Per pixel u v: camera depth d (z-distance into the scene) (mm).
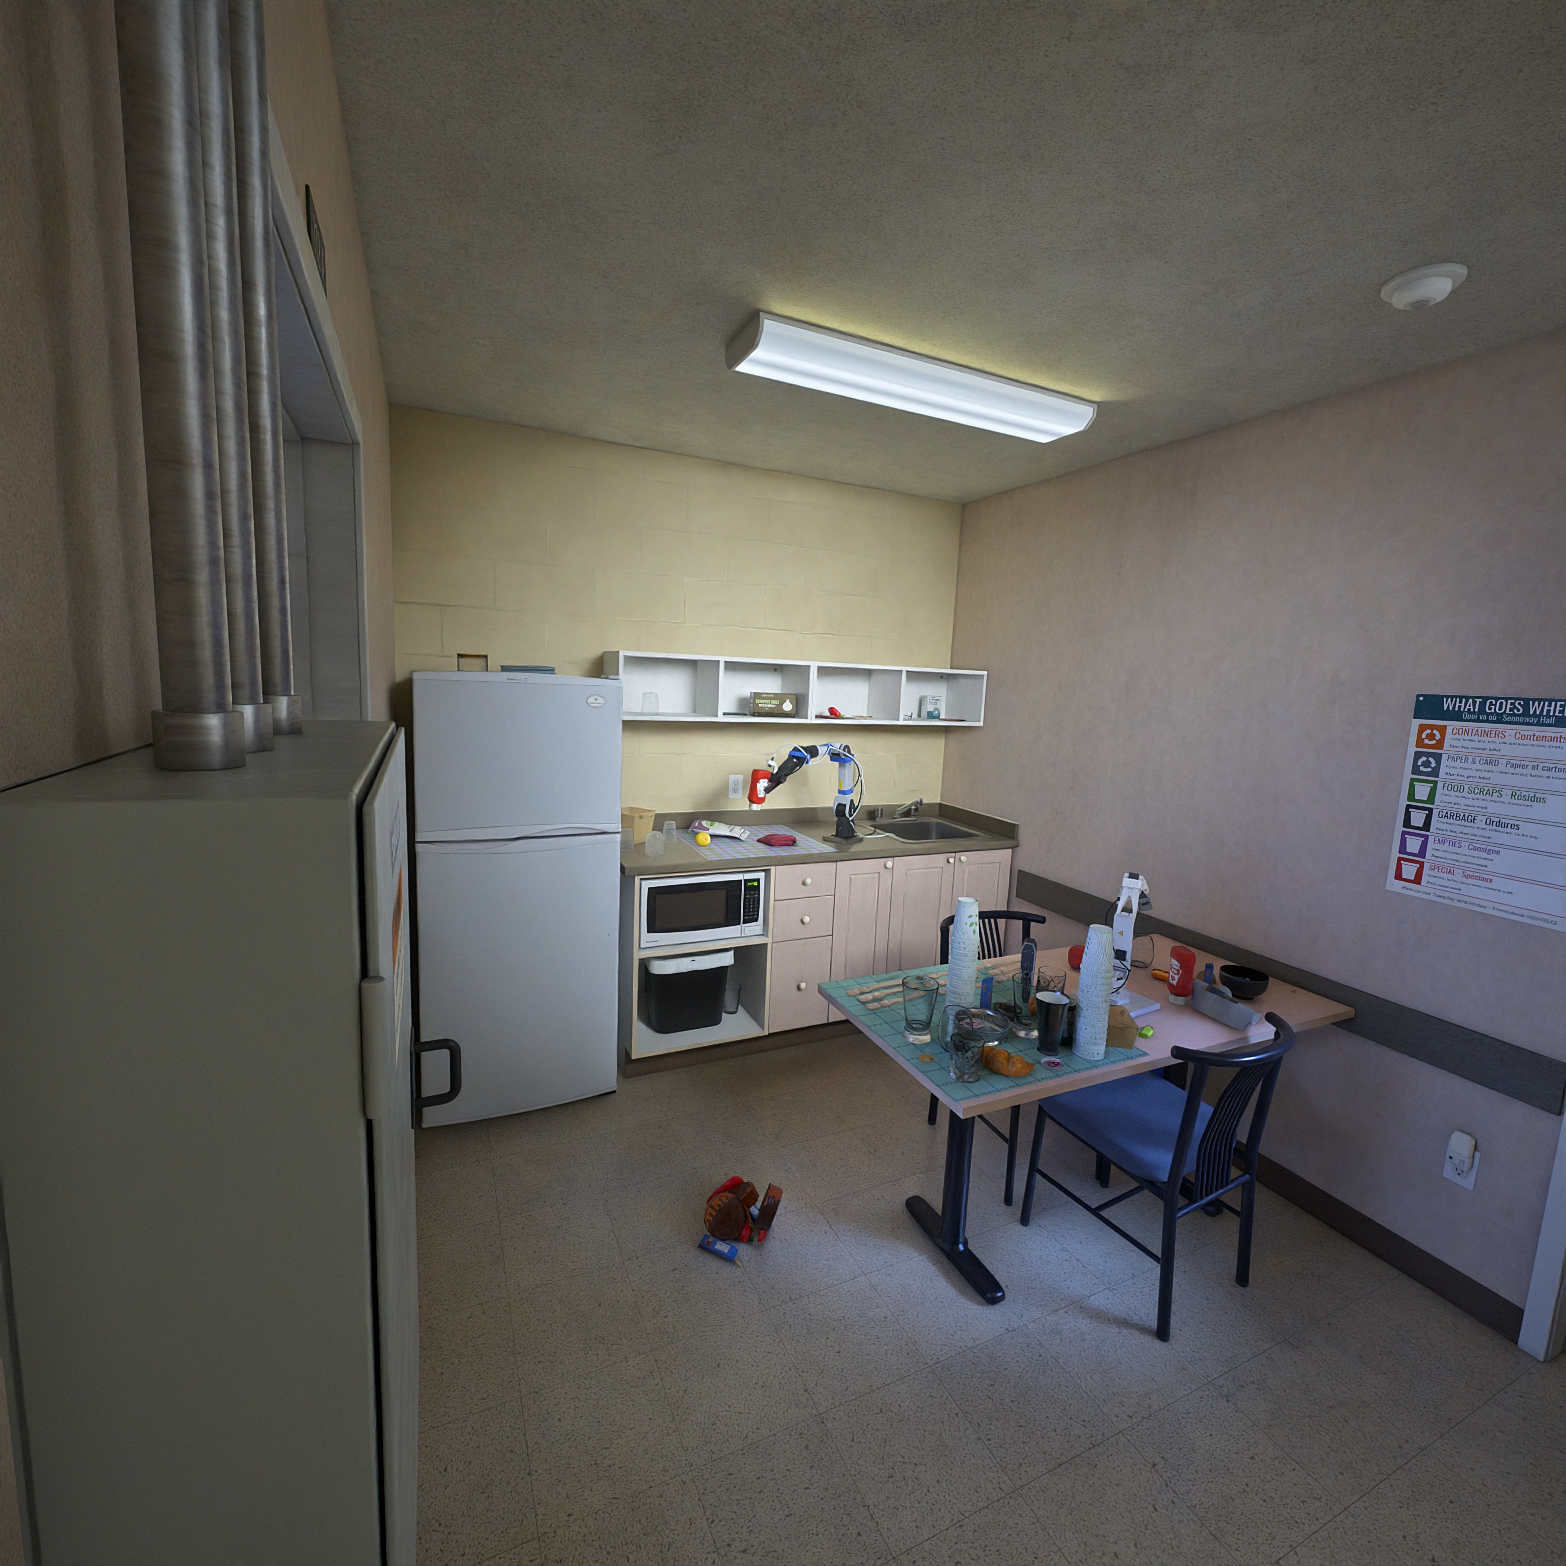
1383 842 2230
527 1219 2250
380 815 280
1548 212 1428
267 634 411
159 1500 253
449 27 1125
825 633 3720
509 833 2545
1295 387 2281
